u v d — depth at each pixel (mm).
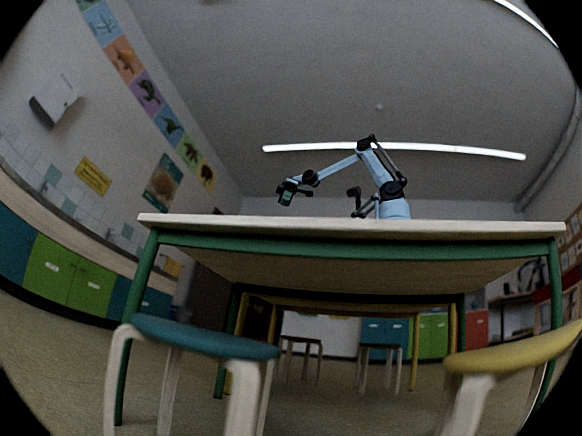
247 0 1697
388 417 704
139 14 1727
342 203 4521
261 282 986
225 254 686
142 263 525
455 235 377
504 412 338
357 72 2291
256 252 488
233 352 289
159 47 2185
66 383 357
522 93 1654
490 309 2781
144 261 528
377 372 2012
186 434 422
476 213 3694
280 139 3457
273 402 903
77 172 1573
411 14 1519
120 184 2098
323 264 626
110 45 1594
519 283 2760
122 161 2100
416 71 2079
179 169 3037
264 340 6129
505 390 578
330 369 2166
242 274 901
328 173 938
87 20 1166
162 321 370
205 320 3301
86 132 1614
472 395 145
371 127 2958
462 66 1803
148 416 446
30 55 713
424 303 845
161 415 382
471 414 128
